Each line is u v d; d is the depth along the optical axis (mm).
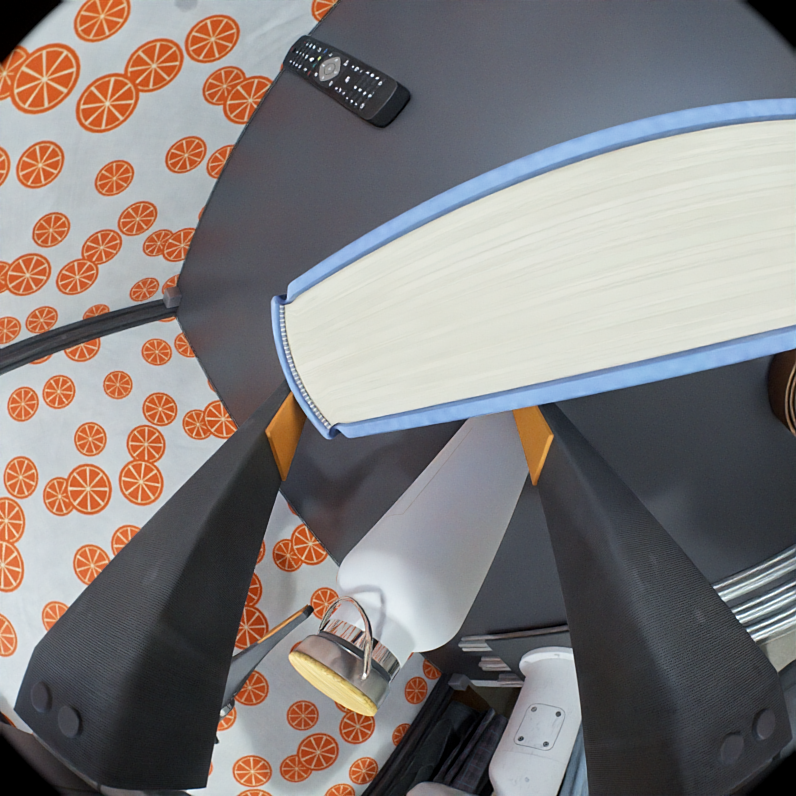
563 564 58
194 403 521
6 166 114
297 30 225
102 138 195
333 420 86
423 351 66
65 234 253
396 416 72
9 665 118
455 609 140
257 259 399
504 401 58
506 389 61
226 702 126
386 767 359
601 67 152
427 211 53
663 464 246
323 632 128
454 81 213
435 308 62
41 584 220
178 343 544
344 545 524
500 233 51
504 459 234
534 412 79
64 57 78
